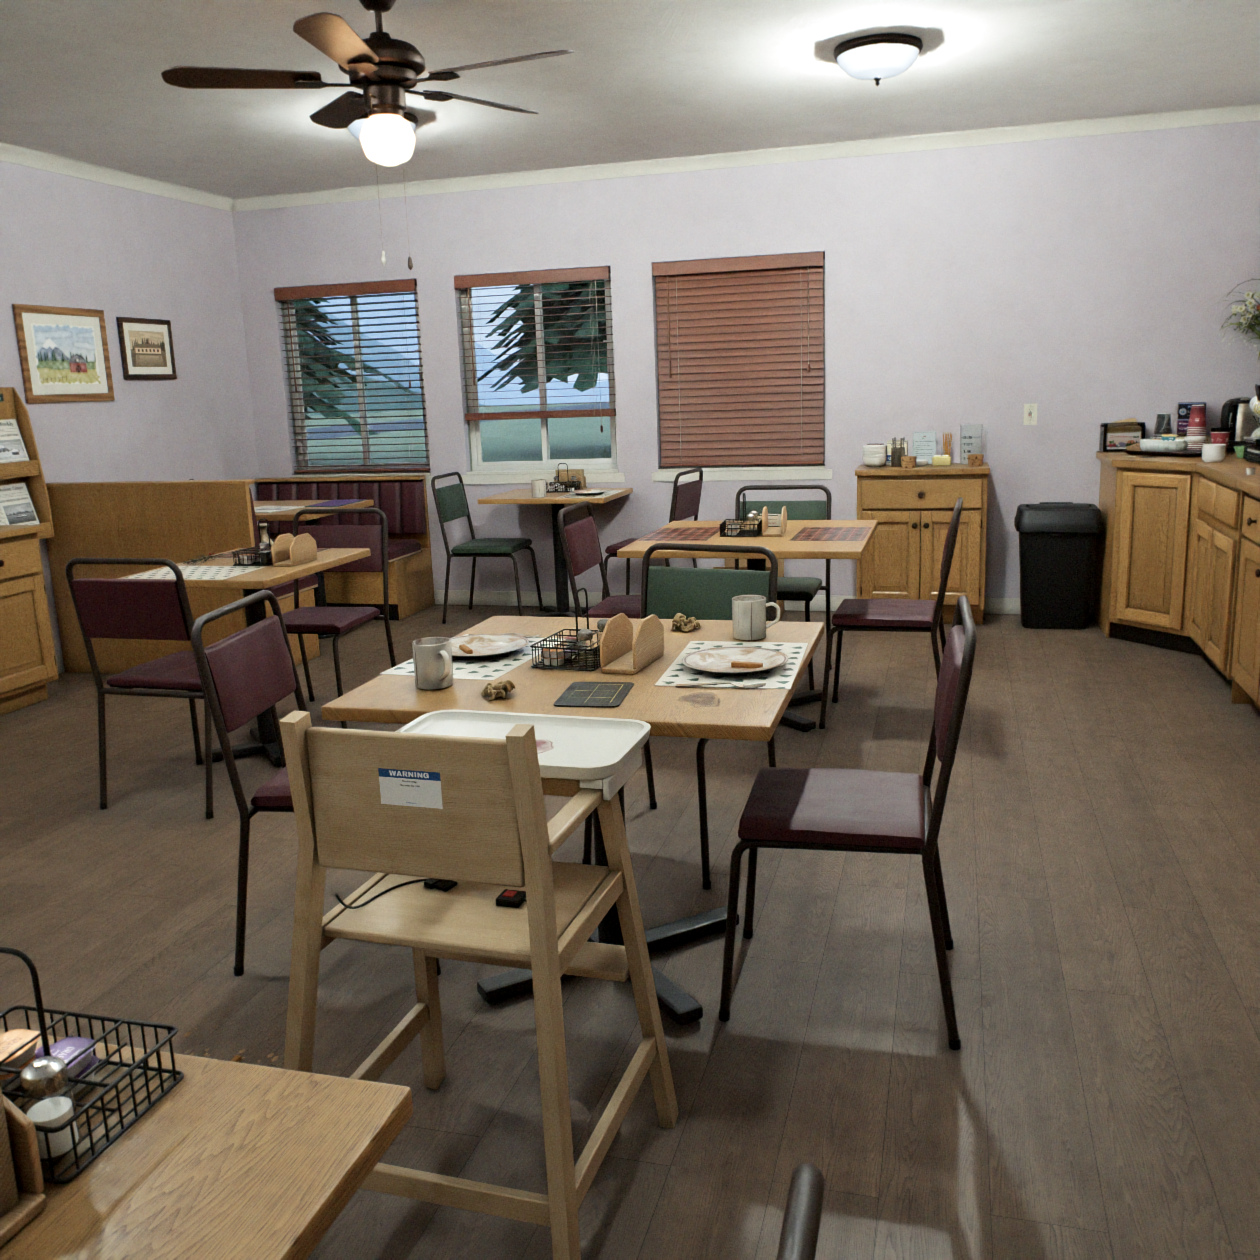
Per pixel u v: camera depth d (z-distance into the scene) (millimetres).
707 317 6608
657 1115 2160
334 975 2727
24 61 4164
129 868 3399
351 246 7078
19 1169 882
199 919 3048
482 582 7320
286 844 3537
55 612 5886
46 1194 901
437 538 7340
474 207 6817
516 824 1607
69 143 5494
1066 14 4074
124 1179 915
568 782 1962
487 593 7319
